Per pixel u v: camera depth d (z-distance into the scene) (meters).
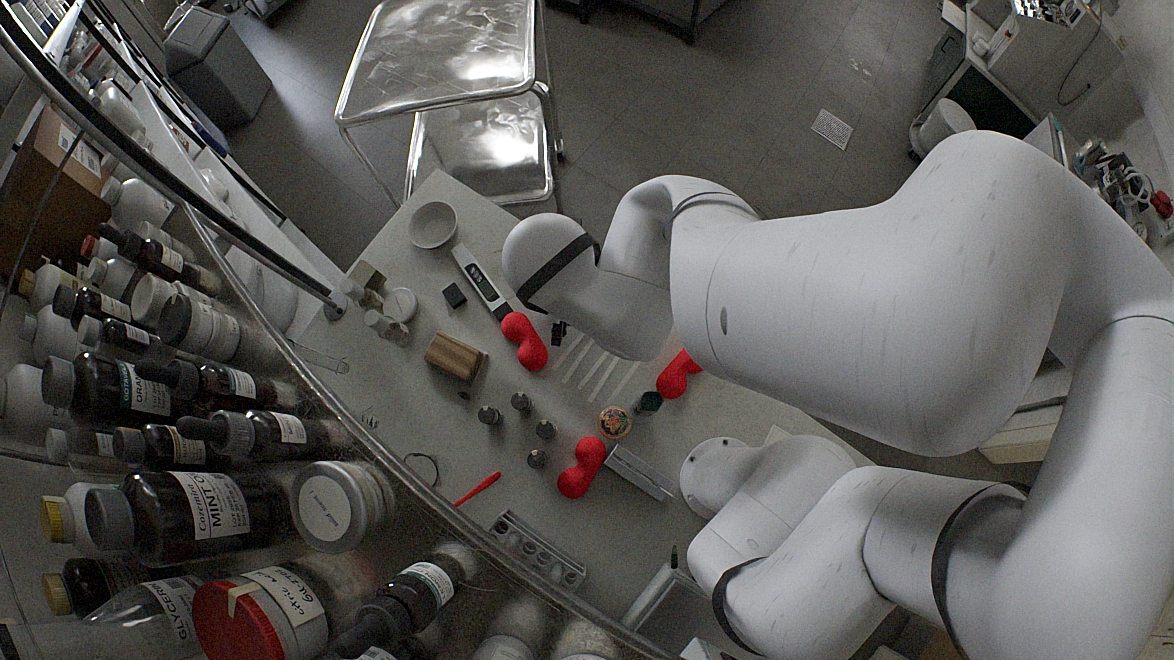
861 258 0.113
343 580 0.226
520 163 1.280
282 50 2.185
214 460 0.240
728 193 0.259
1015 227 0.085
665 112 1.893
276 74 2.103
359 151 0.955
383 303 0.657
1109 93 0.938
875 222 0.116
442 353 0.623
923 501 0.179
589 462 0.587
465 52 0.856
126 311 0.255
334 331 0.668
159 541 0.130
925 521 0.167
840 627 0.181
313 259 1.529
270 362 0.268
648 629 0.488
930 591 0.142
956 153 0.115
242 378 0.238
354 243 1.711
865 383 0.109
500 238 0.713
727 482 0.430
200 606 0.148
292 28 2.266
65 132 0.330
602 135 1.850
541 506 0.594
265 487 0.242
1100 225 0.083
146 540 0.124
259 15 2.139
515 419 0.630
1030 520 0.082
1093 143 0.760
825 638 0.180
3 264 0.207
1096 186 0.769
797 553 0.227
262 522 0.224
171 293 0.233
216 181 0.922
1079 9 0.665
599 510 0.593
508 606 0.226
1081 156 0.843
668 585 0.510
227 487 0.206
